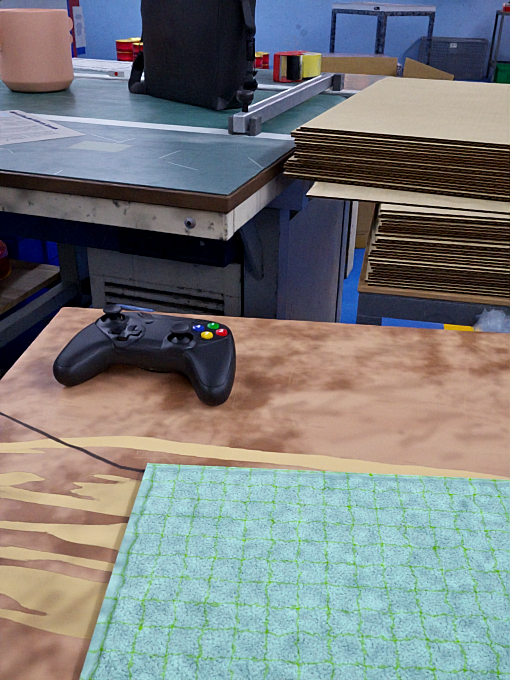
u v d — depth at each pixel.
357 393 0.574
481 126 0.843
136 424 0.528
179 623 0.359
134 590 0.378
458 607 0.371
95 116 1.167
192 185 0.758
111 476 0.472
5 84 1.411
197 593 0.377
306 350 0.640
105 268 1.200
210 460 0.490
